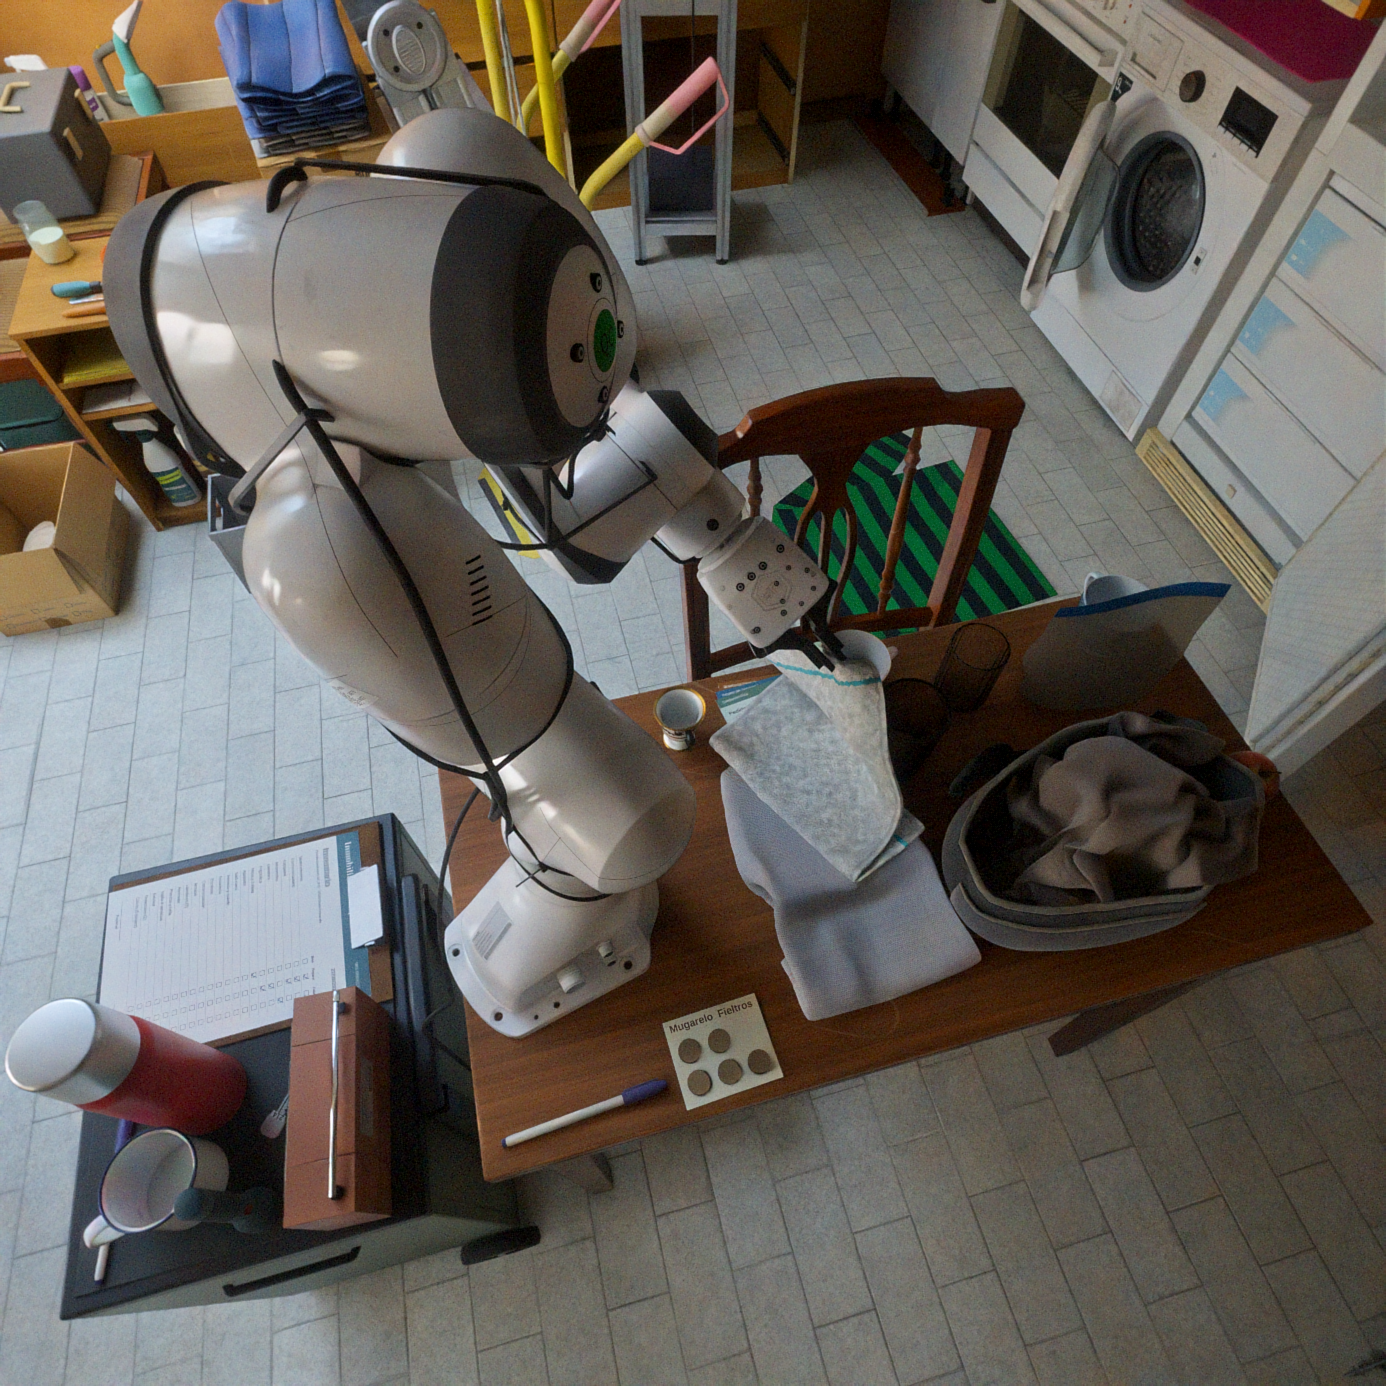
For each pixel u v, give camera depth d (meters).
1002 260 2.876
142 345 0.347
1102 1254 1.354
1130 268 2.290
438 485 0.391
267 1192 0.854
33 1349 1.300
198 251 0.327
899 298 2.762
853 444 1.114
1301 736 1.492
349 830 1.088
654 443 0.696
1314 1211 1.383
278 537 0.351
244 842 1.750
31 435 2.183
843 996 0.833
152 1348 1.300
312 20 1.801
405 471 0.370
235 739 1.884
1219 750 0.861
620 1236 1.373
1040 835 0.871
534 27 1.329
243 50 1.699
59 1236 1.380
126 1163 0.838
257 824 1.772
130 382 1.989
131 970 0.993
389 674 0.387
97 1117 0.913
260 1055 0.946
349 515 0.350
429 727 0.437
